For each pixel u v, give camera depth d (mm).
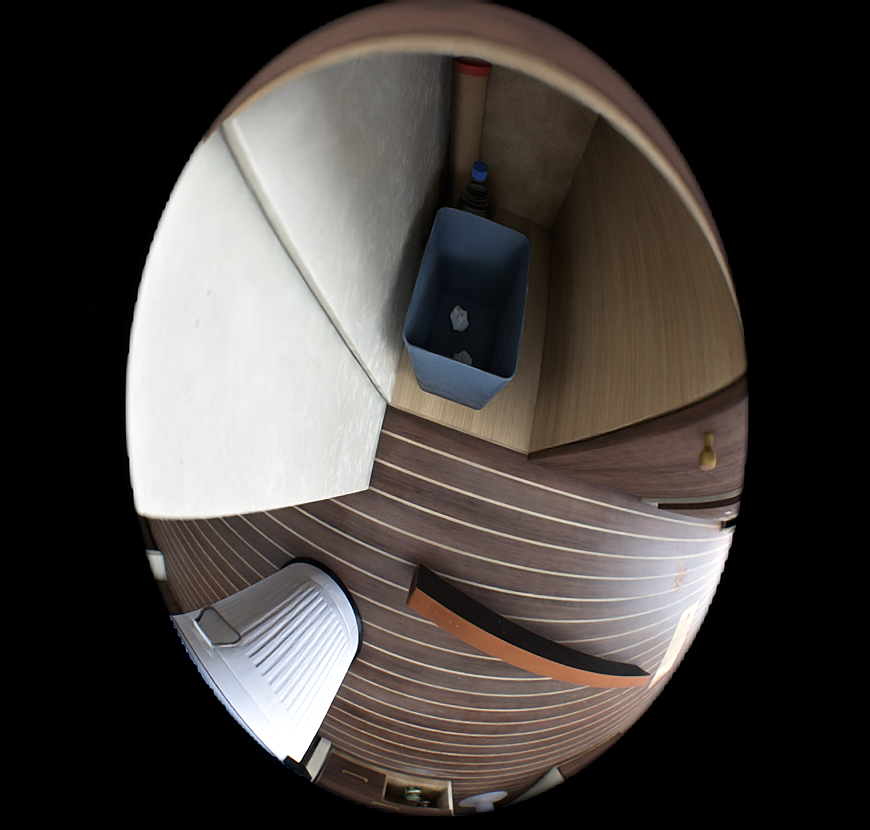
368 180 262
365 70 149
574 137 438
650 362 231
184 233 69
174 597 533
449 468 709
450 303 717
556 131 452
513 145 552
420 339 578
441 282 672
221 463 155
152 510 64
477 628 495
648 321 239
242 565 649
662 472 319
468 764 535
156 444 76
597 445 341
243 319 159
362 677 611
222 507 158
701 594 574
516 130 505
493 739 563
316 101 120
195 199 67
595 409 362
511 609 652
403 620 647
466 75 329
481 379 449
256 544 664
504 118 485
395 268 467
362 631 634
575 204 538
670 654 536
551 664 473
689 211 118
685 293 159
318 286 235
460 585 664
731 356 81
